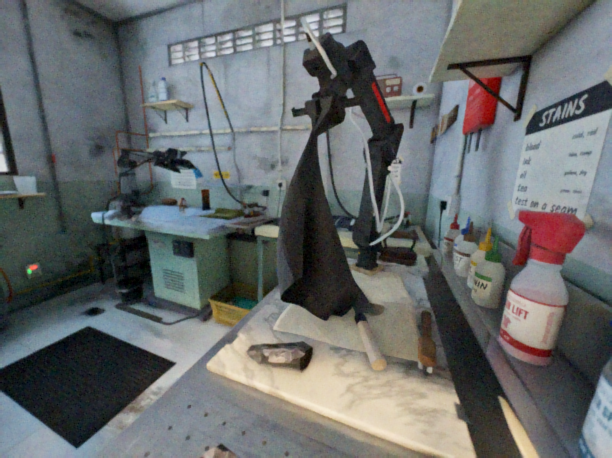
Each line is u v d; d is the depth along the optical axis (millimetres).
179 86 2211
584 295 278
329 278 467
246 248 2276
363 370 348
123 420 1078
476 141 705
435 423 274
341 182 1828
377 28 1553
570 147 350
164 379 1303
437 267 740
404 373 344
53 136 1993
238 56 1942
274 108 1913
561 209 357
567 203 346
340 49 466
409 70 1532
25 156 1848
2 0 1658
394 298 557
